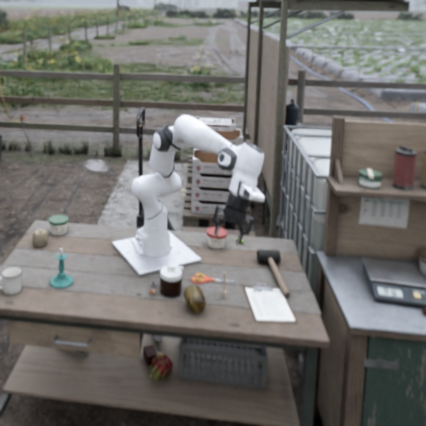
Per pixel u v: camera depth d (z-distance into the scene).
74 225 2.722
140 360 2.452
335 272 2.184
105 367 2.402
